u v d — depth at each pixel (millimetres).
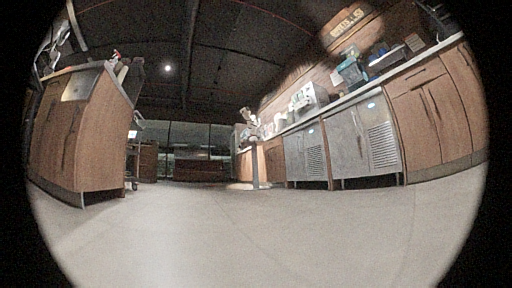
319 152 1387
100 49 1183
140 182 2290
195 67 3041
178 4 1273
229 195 1542
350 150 1033
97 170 432
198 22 1791
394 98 639
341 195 908
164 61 2561
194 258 261
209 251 315
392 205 375
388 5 549
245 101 5072
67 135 212
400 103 589
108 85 485
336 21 1594
